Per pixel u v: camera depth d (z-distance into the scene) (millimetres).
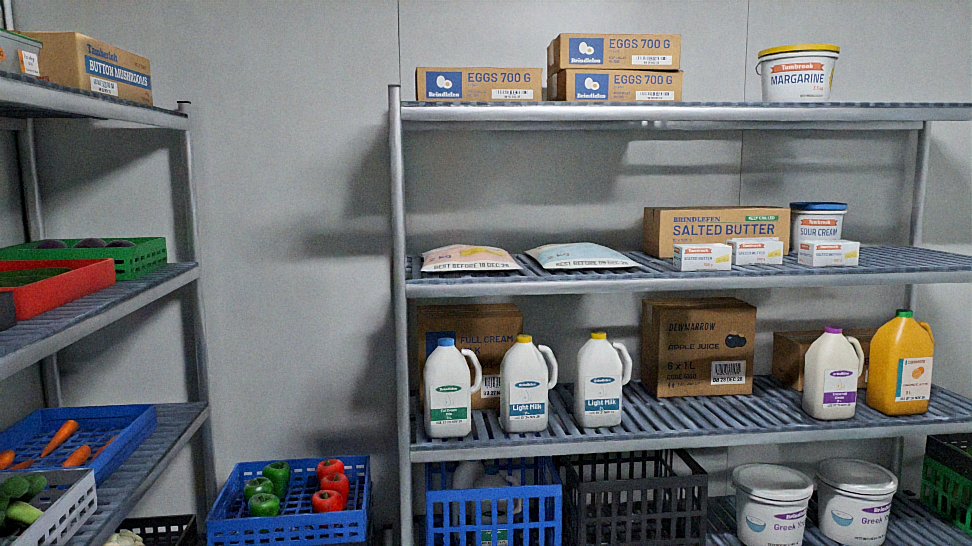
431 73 1647
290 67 2010
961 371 2410
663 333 2031
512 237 2159
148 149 1999
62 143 1970
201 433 2140
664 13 2109
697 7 2117
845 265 1830
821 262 1818
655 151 2170
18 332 1152
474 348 1940
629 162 2165
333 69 2024
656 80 1736
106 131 1979
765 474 2079
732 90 2168
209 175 2029
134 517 2155
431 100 1658
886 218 2292
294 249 2088
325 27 2004
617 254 1836
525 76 1675
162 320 2075
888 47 2205
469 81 1661
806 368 1906
